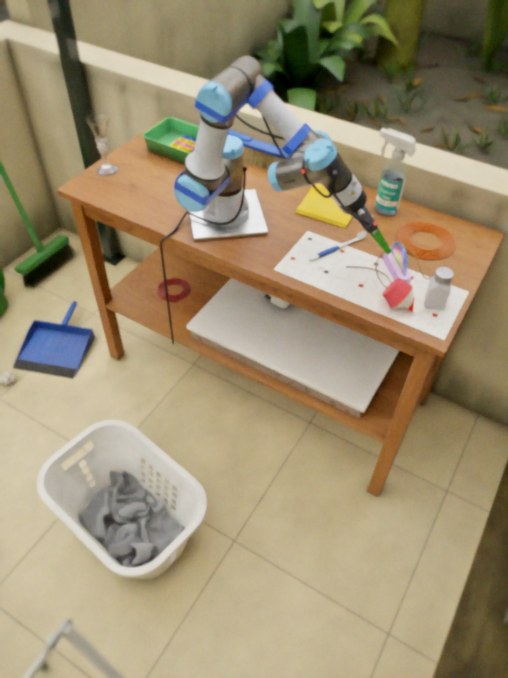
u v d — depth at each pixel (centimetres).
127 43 261.9
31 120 232.0
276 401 207.9
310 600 162.4
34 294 241.5
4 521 175.5
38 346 222.0
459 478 189.1
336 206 160.2
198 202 133.8
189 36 298.0
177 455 192.2
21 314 233.6
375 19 340.5
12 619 157.1
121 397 207.4
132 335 227.5
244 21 336.0
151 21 269.5
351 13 360.7
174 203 160.1
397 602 162.6
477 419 204.9
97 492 181.6
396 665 152.0
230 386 211.9
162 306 196.5
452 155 161.7
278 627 157.5
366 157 163.8
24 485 183.6
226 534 174.5
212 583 164.8
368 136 167.6
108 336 209.5
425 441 198.2
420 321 131.8
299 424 201.6
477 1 398.2
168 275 207.0
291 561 169.6
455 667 151.9
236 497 182.7
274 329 182.7
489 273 167.1
